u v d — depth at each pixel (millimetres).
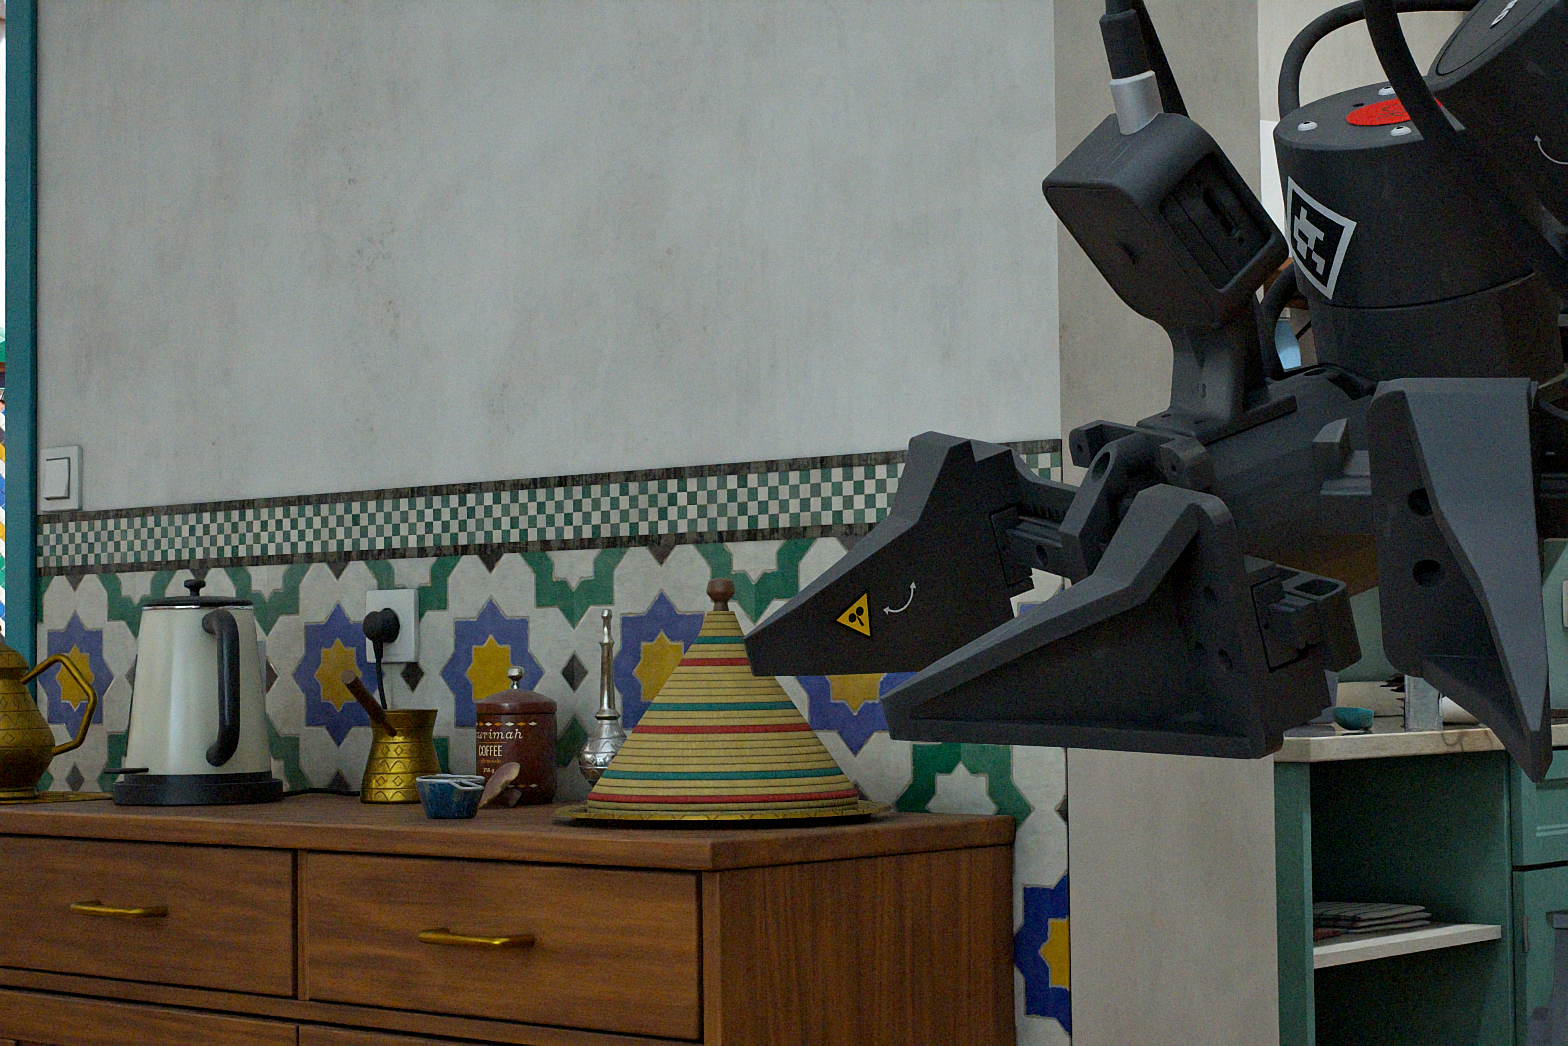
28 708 3427
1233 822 2839
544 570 3099
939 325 2750
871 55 2817
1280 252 685
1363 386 710
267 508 3418
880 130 2806
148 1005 2893
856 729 2801
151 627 3095
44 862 3003
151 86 3601
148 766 3067
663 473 2983
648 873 2420
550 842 2484
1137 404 2746
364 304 3315
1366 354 709
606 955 2450
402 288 3272
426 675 3221
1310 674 639
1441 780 4171
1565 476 534
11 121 3781
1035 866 2653
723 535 2924
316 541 3356
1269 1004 2873
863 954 2505
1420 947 3930
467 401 3193
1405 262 695
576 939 2475
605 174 3059
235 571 3456
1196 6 2851
